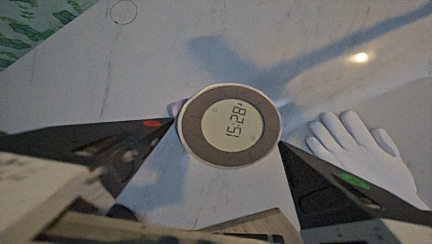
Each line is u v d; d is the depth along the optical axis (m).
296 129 0.222
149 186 0.274
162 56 0.251
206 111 0.088
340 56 0.205
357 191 0.054
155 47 0.252
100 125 0.058
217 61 0.235
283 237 0.222
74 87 0.287
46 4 0.237
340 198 0.050
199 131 0.082
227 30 0.229
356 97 0.205
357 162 0.190
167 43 0.248
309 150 0.221
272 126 0.102
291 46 0.215
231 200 0.248
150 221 0.280
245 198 0.244
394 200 0.052
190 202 0.262
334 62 0.207
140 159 0.063
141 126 0.067
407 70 0.193
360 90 0.204
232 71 0.232
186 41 0.242
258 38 0.222
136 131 0.060
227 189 0.248
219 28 0.231
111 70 0.270
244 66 0.229
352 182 0.059
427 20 0.185
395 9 0.190
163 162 0.265
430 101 0.191
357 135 0.196
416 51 0.190
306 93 0.216
